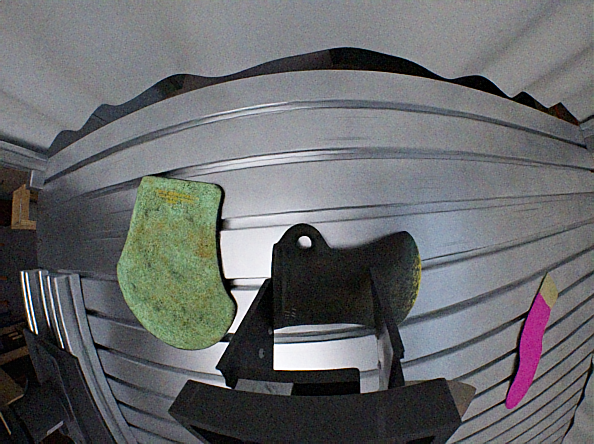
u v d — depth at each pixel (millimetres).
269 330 124
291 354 163
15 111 105
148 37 120
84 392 119
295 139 174
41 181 185
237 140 176
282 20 130
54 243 181
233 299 165
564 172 159
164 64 165
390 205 169
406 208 179
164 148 179
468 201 177
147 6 86
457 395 145
